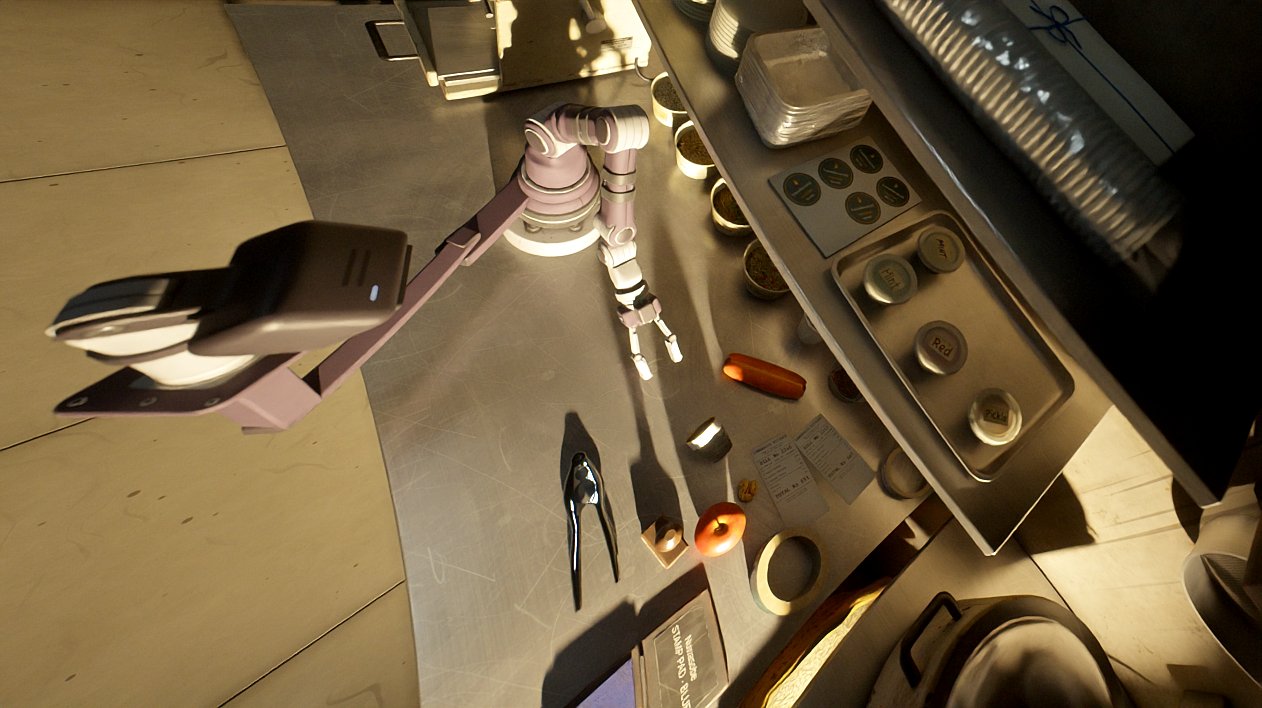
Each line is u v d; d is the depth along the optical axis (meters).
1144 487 0.709
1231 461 0.354
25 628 0.921
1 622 0.919
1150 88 0.561
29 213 1.148
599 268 0.849
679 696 0.600
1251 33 0.516
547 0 0.854
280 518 1.026
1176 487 0.676
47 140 1.217
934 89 0.453
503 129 0.894
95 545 0.968
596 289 0.826
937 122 0.429
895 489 0.862
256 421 0.498
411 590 0.567
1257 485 0.591
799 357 0.956
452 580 0.579
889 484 0.865
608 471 0.686
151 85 1.325
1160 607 0.742
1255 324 0.477
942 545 0.838
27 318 1.073
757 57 0.617
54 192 1.174
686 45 0.702
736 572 0.690
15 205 1.150
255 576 0.990
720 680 0.620
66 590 0.943
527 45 0.889
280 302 0.372
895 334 0.606
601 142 0.624
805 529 0.732
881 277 0.615
